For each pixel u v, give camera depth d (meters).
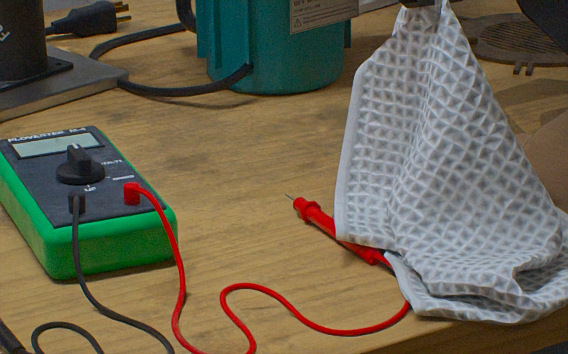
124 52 1.416
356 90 1.020
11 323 0.932
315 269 0.995
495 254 0.956
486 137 0.957
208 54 1.323
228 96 1.301
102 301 0.958
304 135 1.214
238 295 0.962
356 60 1.384
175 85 1.329
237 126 1.235
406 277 0.960
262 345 0.903
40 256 0.987
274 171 1.147
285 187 1.119
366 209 1.020
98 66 1.343
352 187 1.028
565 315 0.972
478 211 0.968
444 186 0.964
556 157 1.098
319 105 1.277
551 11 1.120
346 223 1.001
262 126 1.234
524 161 0.964
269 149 1.188
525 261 0.930
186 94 1.270
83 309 0.948
